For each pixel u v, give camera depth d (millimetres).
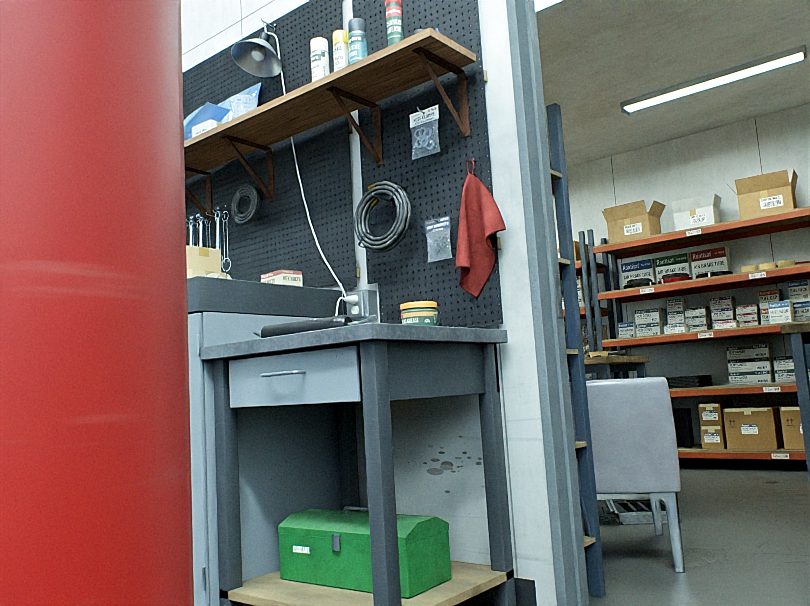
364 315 2524
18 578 72
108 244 84
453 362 2004
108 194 84
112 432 81
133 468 82
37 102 79
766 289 5574
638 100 5132
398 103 2526
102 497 79
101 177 84
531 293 2152
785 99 5358
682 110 5454
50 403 76
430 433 2377
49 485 75
